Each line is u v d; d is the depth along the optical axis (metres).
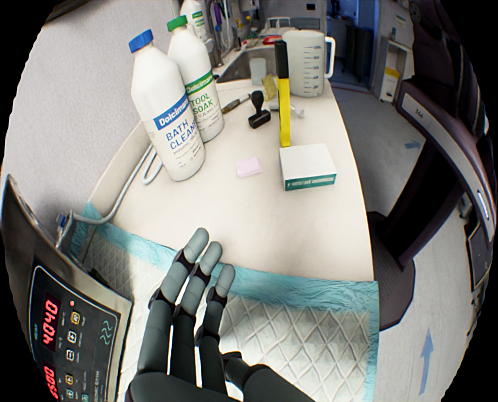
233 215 0.247
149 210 0.286
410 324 0.623
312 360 0.133
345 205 0.220
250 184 0.272
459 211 0.780
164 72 0.190
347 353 0.126
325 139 0.299
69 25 0.090
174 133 0.244
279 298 0.175
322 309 0.158
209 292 0.133
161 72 0.187
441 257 0.716
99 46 0.198
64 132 0.170
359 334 0.132
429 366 0.359
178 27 0.214
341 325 0.144
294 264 0.194
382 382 0.516
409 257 0.579
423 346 0.483
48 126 0.127
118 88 0.289
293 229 0.218
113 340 0.136
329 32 2.990
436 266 0.710
